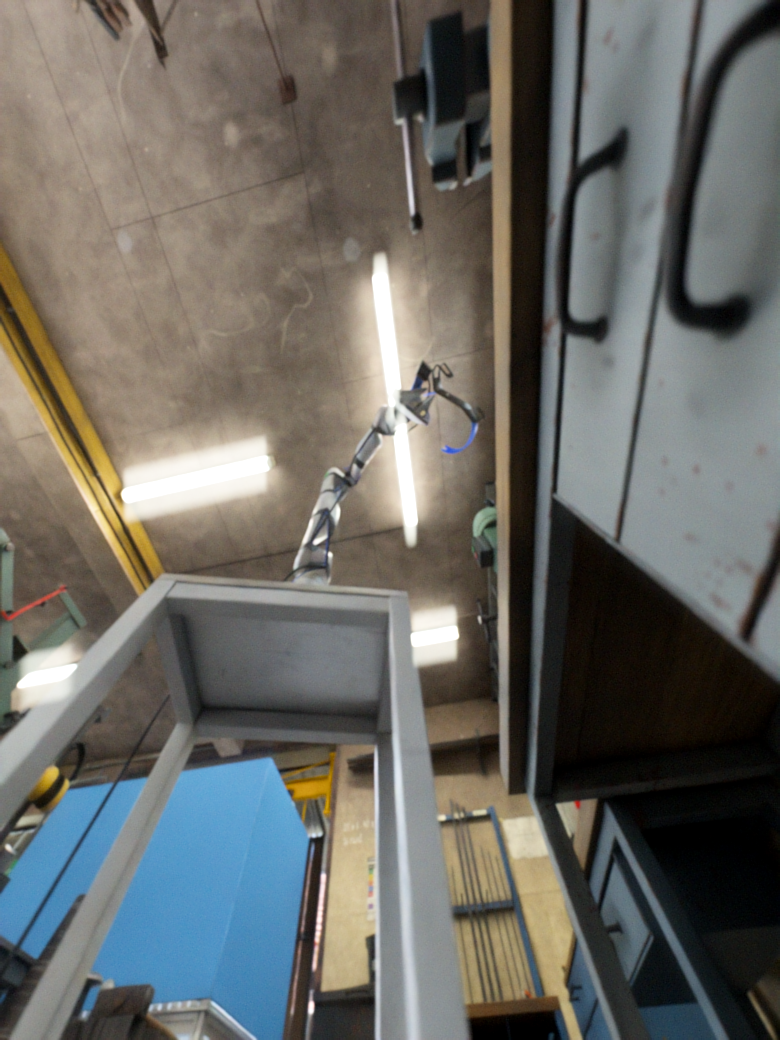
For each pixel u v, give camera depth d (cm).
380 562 262.6
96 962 126.2
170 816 165.0
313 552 84.4
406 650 44.5
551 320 34.6
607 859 78.6
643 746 67.7
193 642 57.7
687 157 14.7
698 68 17.2
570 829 154.5
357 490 237.9
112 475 227.2
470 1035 158.5
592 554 49.1
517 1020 149.6
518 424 41.3
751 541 18.0
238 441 222.7
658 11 18.9
